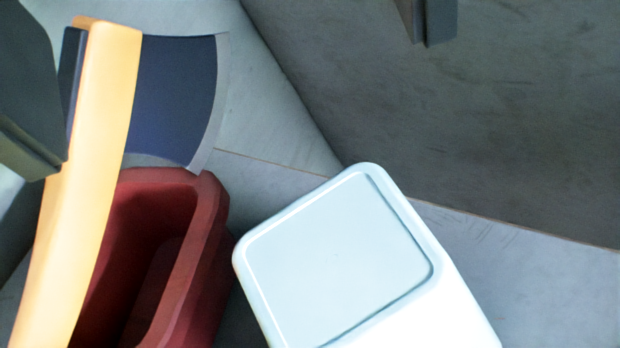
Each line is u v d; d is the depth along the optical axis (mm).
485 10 520
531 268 377
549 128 607
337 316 290
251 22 692
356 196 320
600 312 351
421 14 112
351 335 282
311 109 790
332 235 313
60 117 127
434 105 663
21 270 524
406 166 799
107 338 432
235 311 433
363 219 312
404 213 304
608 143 586
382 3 570
